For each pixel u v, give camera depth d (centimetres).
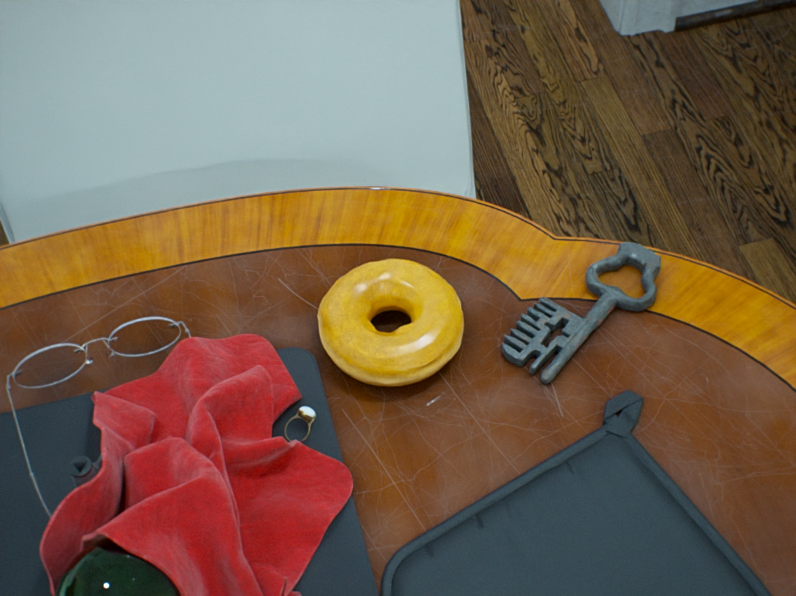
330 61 115.2
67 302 91.2
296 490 80.8
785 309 89.4
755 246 189.9
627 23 216.9
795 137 203.2
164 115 112.9
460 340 86.0
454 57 120.0
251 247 94.0
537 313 88.5
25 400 86.2
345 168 122.6
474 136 205.2
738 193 196.3
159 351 88.4
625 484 80.5
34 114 109.1
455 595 76.2
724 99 208.8
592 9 223.2
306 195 97.0
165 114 112.9
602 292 89.6
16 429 84.4
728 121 205.8
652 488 80.3
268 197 97.0
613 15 219.1
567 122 206.6
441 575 77.0
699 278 91.3
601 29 220.0
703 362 86.9
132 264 93.2
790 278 186.1
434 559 77.7
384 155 123.3
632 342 88.0
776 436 83.2
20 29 104.5
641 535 78.4
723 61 214.3
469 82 212.8
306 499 80.1
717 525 79.5
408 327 85.3
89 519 75.5
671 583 76.4
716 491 80.9
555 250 93.2
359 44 115.3
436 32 117.6
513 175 199.8
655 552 77.7
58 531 73.4
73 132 111.1
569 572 77.0
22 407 85.9
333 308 86.0
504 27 220.9
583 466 81.4
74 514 74.6
